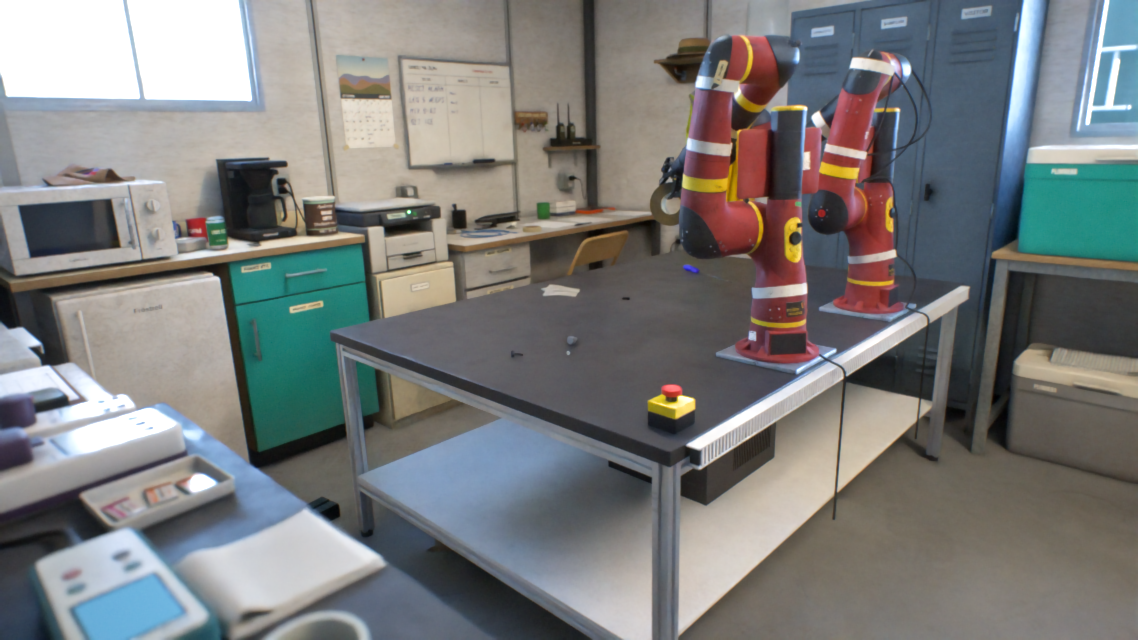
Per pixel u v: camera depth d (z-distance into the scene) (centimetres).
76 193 218.0
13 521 73.5
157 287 228.7
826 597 194.0
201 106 285.7
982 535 221.3
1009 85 259.2
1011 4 253.5
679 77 403.4
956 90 271.3
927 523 228.8
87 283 234.3
